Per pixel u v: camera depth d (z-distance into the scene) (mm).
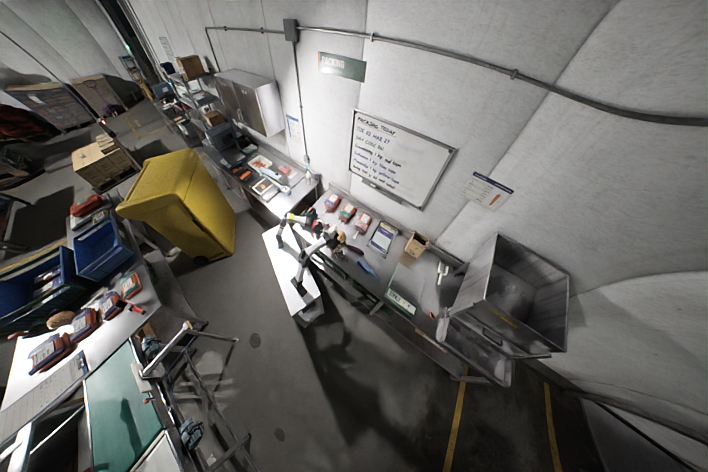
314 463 1334
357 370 1802
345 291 2327
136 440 826
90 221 1995
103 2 4071
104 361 1037
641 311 847
